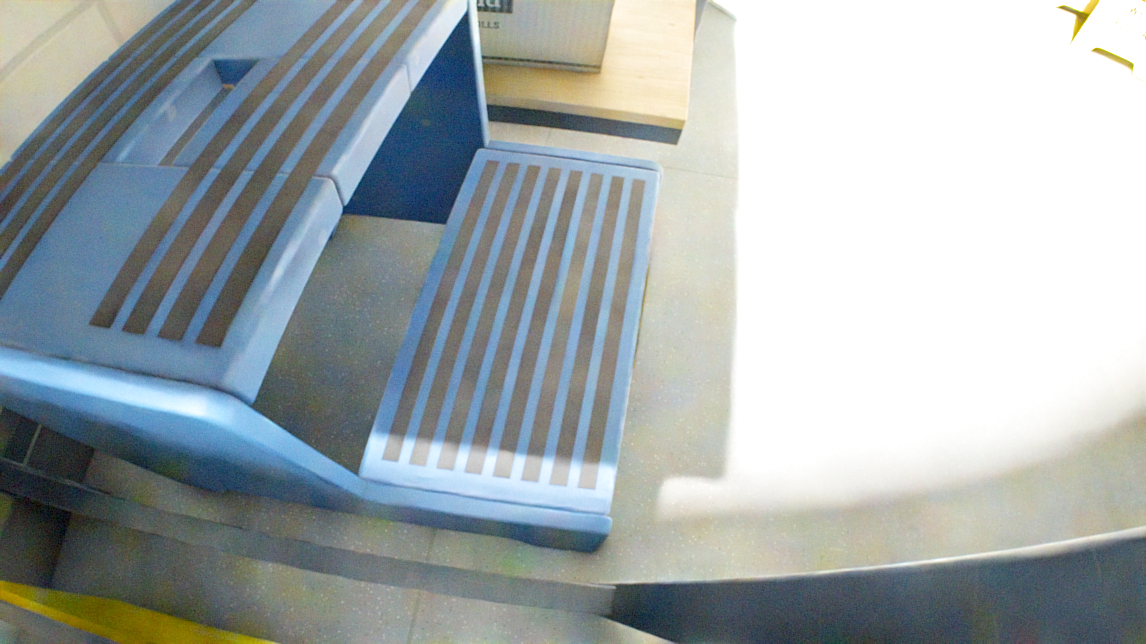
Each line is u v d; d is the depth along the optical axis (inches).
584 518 16.14
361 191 25.87
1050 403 29.37
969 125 41.01
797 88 40.32
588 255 20.37
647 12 29.83
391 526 23.69
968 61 45.66
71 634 11.14
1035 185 38.46
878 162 37.15
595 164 22.50
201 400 8.72
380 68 12.74
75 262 9.64
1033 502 26.42
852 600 4.81
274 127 11.63
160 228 10.10
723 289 30.81
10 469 15.92
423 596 22.42
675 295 30.36
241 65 13.15
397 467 16.35
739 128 37.22
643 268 20.32
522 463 16.75
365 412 25.98
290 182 10.85
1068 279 34.13
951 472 26.93
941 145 39.11
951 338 30.77
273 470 12.90
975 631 3.19
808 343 29.72
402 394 17.36
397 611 22.00
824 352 29.55
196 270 9.73
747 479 26.04
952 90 43.33
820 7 43.15
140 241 9.93
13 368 8.50
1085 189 39.31
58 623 11.33
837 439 27.32
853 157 37.08
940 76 44.23
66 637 11.07
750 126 37.44
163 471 19.48
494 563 23.37
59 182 10.54
